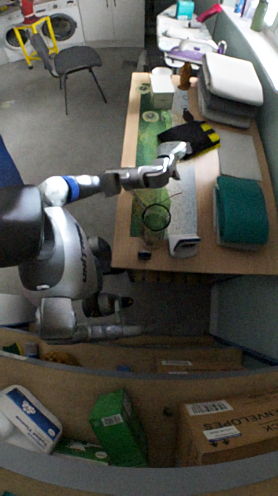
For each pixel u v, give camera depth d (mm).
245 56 832
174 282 1515
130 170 555
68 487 128
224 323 1218
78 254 458
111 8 1624
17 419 367
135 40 2143
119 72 2077
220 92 670
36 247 254
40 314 390
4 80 2162
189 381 511
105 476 155
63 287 408
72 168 1743
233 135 808
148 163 774
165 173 526
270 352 699
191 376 532
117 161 1751
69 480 139
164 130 814
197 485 138
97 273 771
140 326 727
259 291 863
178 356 893
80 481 141
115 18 1772
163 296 1494
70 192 497
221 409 426
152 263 689
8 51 2059
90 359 893
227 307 1205
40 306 408
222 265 684
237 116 790
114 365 887
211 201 738
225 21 950
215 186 734
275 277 748
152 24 2167
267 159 807
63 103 1955
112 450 346
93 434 473
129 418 404
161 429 477
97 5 1571
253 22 720
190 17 1037
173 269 684
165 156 586
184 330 1436
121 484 143
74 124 1869
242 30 760
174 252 684
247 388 498
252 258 688
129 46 2245
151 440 468
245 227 610
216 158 782
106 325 677
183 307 1473
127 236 710
